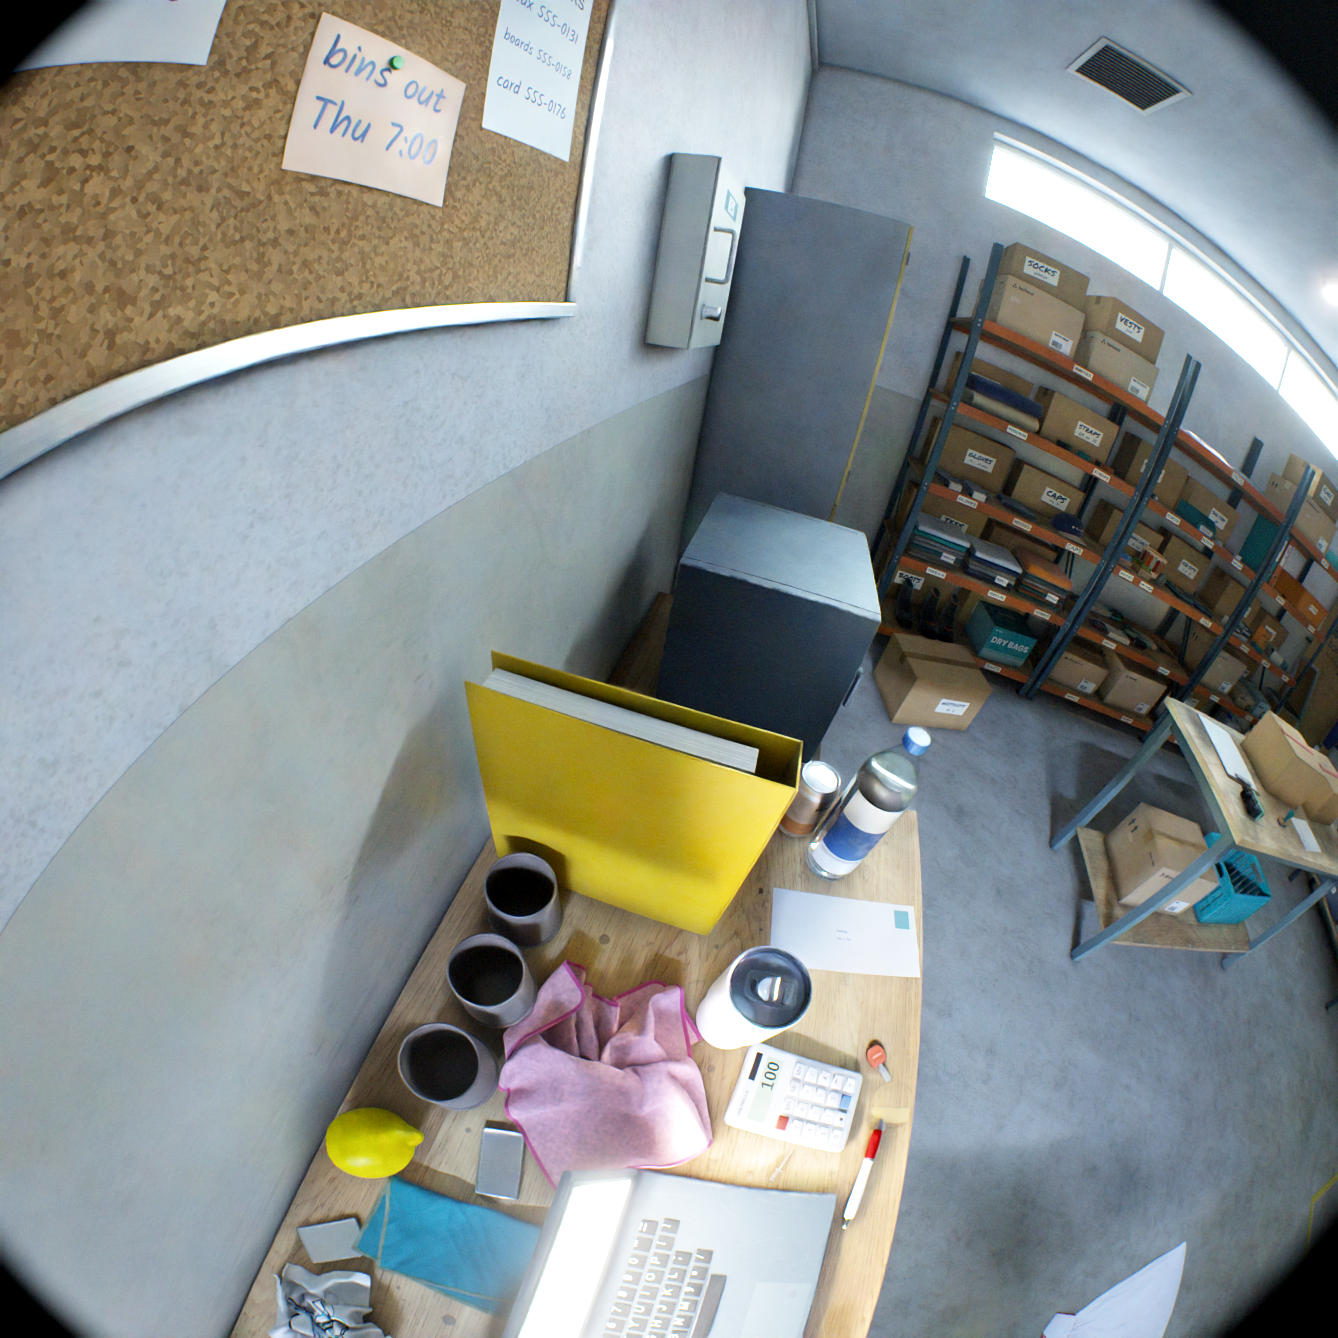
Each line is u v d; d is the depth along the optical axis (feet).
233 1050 0.700
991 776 6.146
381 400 0.823
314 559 0.807
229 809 0.713
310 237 0.463
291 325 0.524
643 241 1.657
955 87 3.079
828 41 3.005
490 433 1.248
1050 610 6.785
